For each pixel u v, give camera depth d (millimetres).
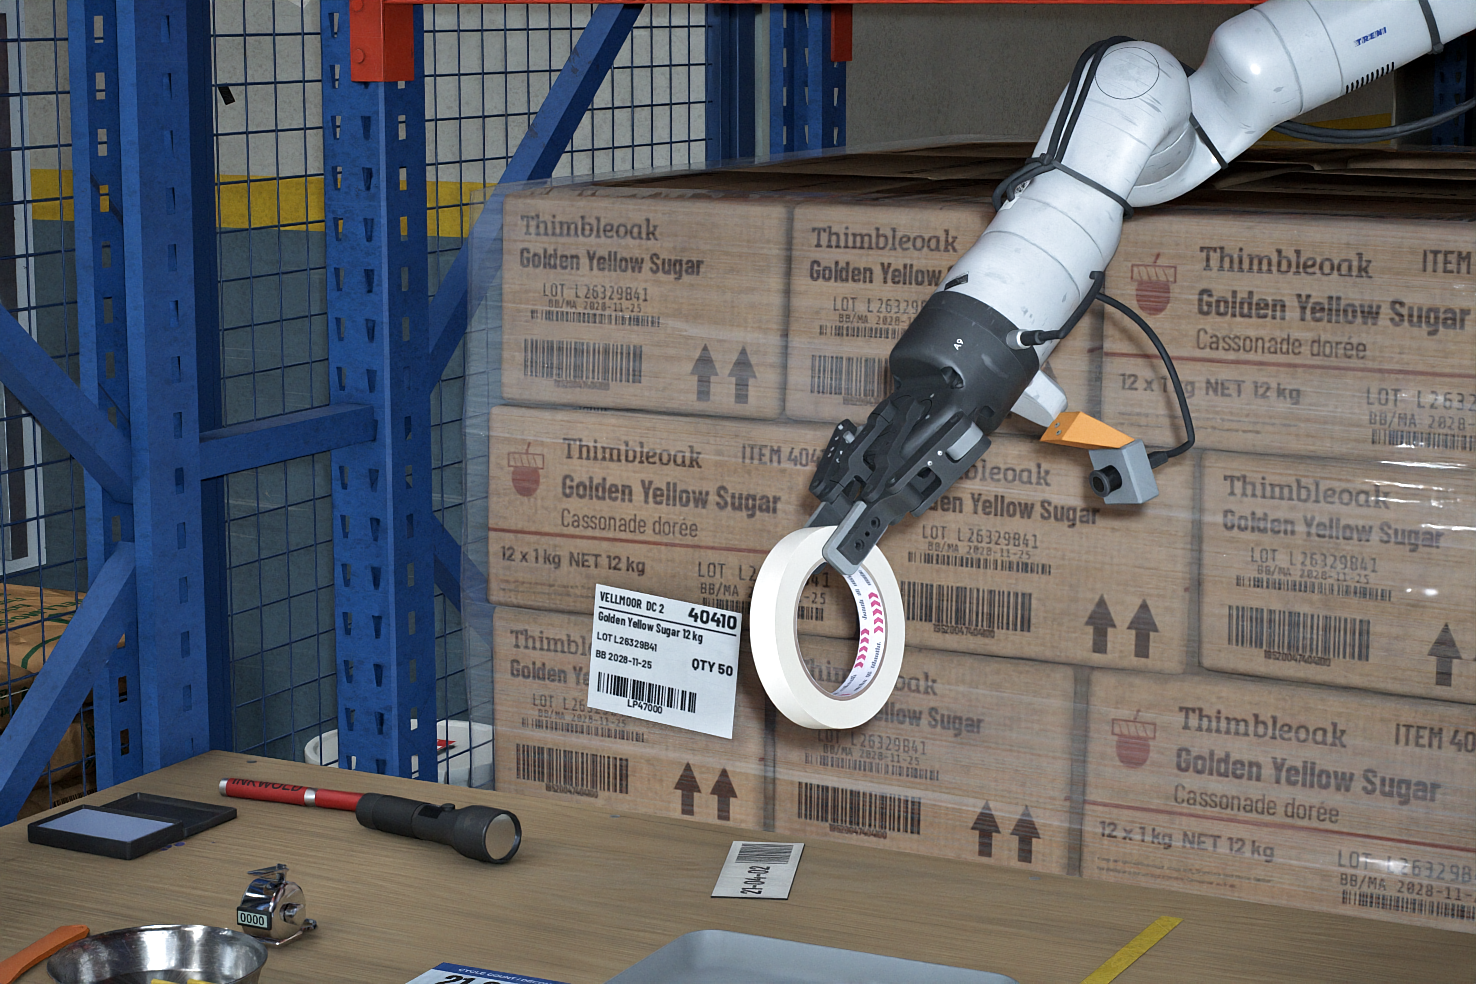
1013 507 2523
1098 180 1653
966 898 2239
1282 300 2400
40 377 2470
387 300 2889
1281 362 2406
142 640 2610
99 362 2621
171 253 2625
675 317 2649
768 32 3923
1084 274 1651
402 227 4225
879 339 2563
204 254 2885
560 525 2725
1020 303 1624
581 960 2095
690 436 2651
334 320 2919
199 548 2650
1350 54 1684
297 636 4428
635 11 3323
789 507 2616
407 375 2990
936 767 2598
